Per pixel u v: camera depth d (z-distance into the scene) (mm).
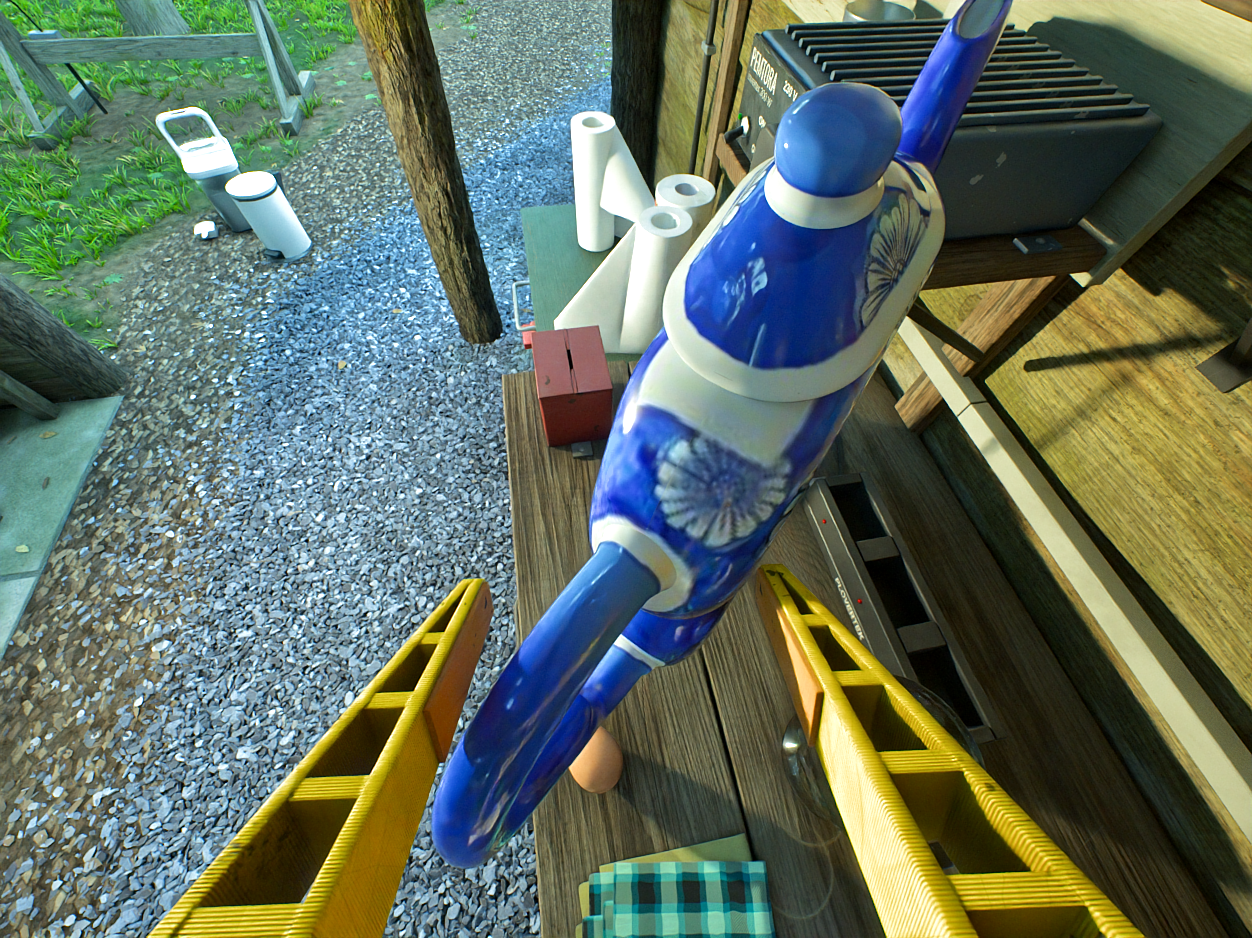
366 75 2985
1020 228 343
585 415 538
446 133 1227
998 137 282
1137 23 319
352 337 1794
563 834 383
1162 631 400
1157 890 376
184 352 1724
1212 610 358
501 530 1405
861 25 354
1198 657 379
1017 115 280
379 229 2154
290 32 3313
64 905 947
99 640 1205
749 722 429
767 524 91
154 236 2072
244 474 1479
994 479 533
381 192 2305
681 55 1287
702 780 405
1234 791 332
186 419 1569
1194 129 299
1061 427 447
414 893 980
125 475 1455
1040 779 413
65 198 2188
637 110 1566
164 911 956
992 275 350
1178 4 298
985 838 52
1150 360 378
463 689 79
